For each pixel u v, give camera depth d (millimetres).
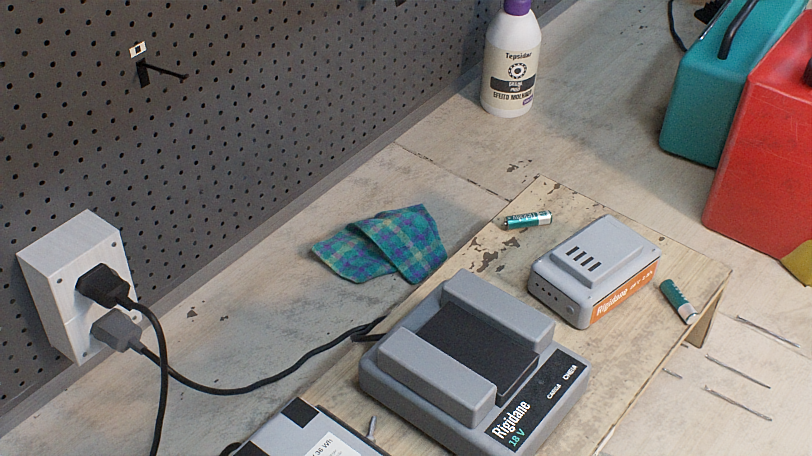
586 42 1452
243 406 952
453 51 1276
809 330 1042
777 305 1068
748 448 930
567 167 1235
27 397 916
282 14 959
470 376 753
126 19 802
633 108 1331
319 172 1146
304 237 1130
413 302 905
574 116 1315
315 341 1015
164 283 1004
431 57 1236
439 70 1268
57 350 919
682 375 993
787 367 1004
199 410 948
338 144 1152
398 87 1204
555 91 1357
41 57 751
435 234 1132
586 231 906
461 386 746
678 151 1239
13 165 777
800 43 1065
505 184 1208
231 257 1087
